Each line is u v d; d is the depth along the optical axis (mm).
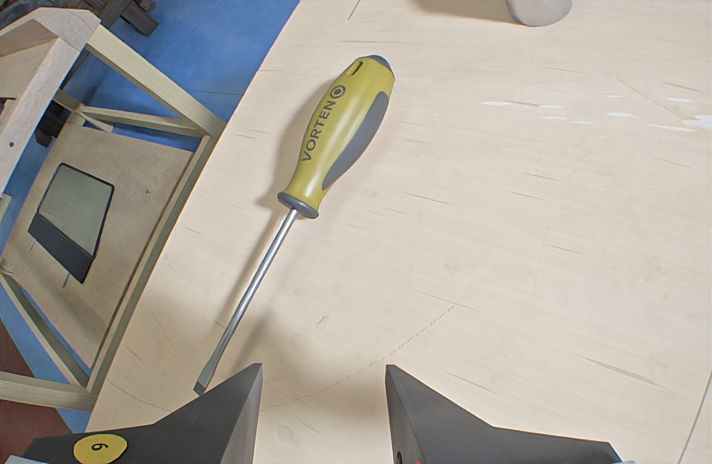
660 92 190
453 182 229
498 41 247
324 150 237
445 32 268
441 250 219
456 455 75
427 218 229
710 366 144
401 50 280
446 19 272
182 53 2181
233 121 334
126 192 1478
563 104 214
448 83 253
